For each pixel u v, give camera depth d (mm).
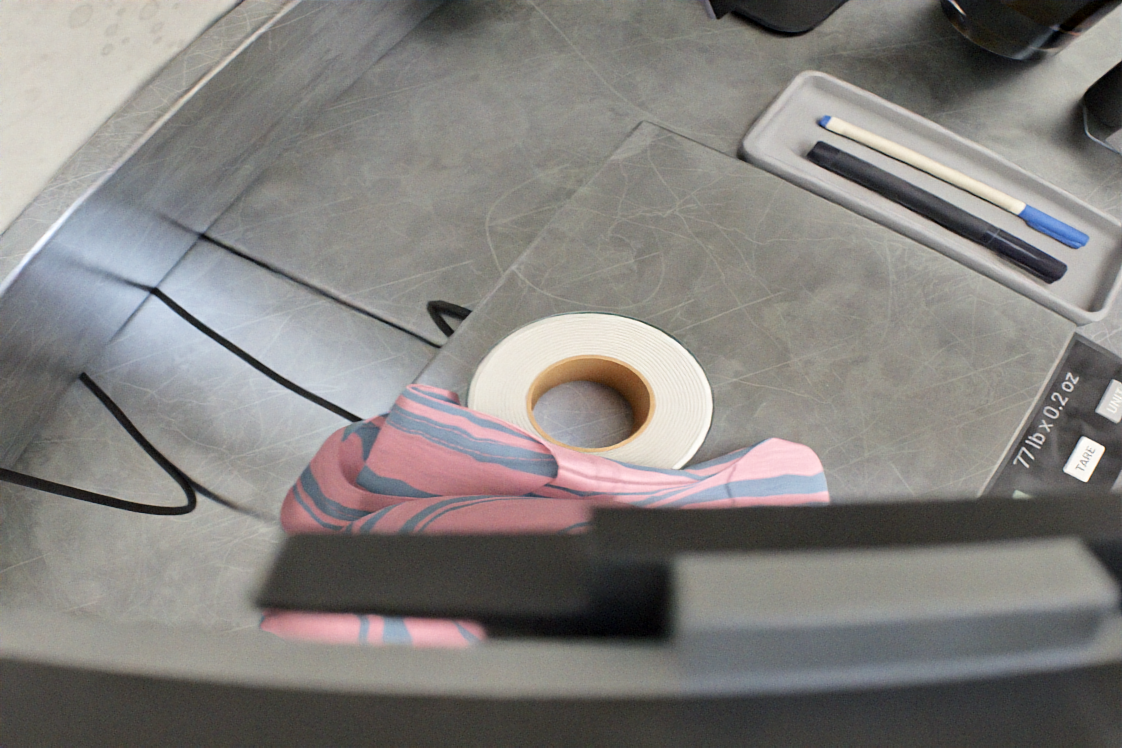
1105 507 51
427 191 414
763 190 371
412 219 411
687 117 428
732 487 331
